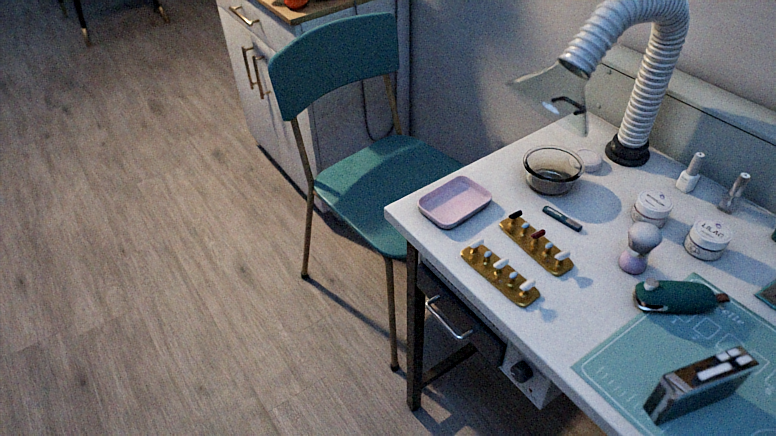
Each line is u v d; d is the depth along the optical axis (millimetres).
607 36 733
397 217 936
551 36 1242
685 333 749
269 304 1757
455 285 853
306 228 1628
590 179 990
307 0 1466
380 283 1805
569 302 795
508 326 770
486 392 1512
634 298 778
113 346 1660
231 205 2106
